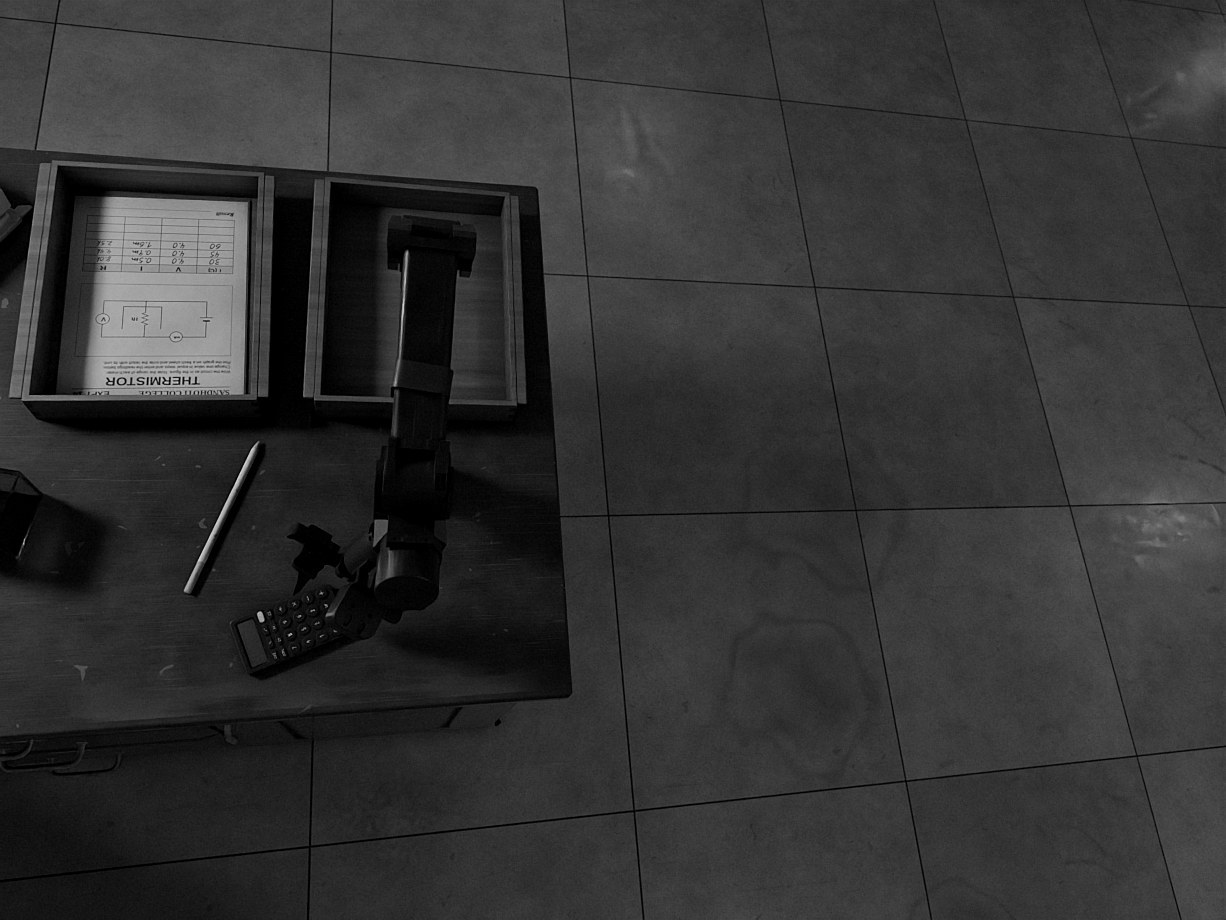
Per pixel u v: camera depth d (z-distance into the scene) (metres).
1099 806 2.083
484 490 1.214
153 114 2.117
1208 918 2.051
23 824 1.575
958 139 2.746
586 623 1.942
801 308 2.377
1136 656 2.250
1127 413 2.524
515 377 1.224
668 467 2.120
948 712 2.074
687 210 2.399
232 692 1.054
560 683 1.149
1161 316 2.691
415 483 0.893
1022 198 2.724
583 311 2.212
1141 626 2.285
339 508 1.159
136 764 1.648
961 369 2.435
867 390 2.336
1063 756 2.105
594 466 2.075
